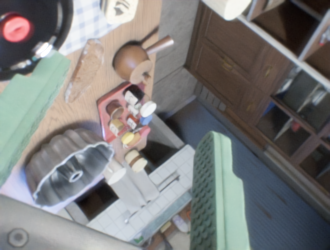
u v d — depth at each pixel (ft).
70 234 0.268
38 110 0.394
